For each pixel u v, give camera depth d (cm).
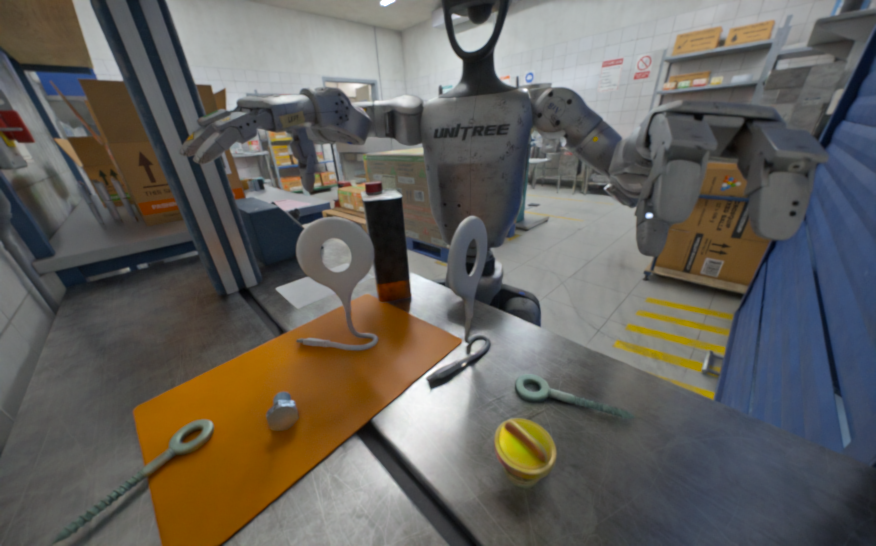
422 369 40.0
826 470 26.3
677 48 363.8
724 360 137.4
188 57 470.7
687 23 375.9
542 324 176.3
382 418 33.7
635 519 23.9
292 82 577.7
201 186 55.2
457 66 626.1
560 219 364.5
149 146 88.9
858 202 68.4
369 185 53.7
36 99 147.3
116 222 96.0
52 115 192.2
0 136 53.9
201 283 69.5
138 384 40.9
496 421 32.6
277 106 37.1
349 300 42.6
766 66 316.7
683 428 30.6
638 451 28.8
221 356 45.2
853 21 178.2
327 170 670.3
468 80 53.6
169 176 52.0
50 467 30.8
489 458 29.0
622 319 176.2
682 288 203.7
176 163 51.7
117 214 94.3
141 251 80.5
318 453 30.2
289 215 77.9
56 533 25.4
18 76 142.0
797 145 18.6
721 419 31.2
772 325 93.3
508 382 37.4
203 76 488.7
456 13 53.7
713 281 192.0
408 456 29.6
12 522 26.3
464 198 58.6
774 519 23.4
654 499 25.1
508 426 26.8
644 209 29.1
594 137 48.9
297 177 597.6
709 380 132.4
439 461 29.0
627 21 415.2
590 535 23.2
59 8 90.9
